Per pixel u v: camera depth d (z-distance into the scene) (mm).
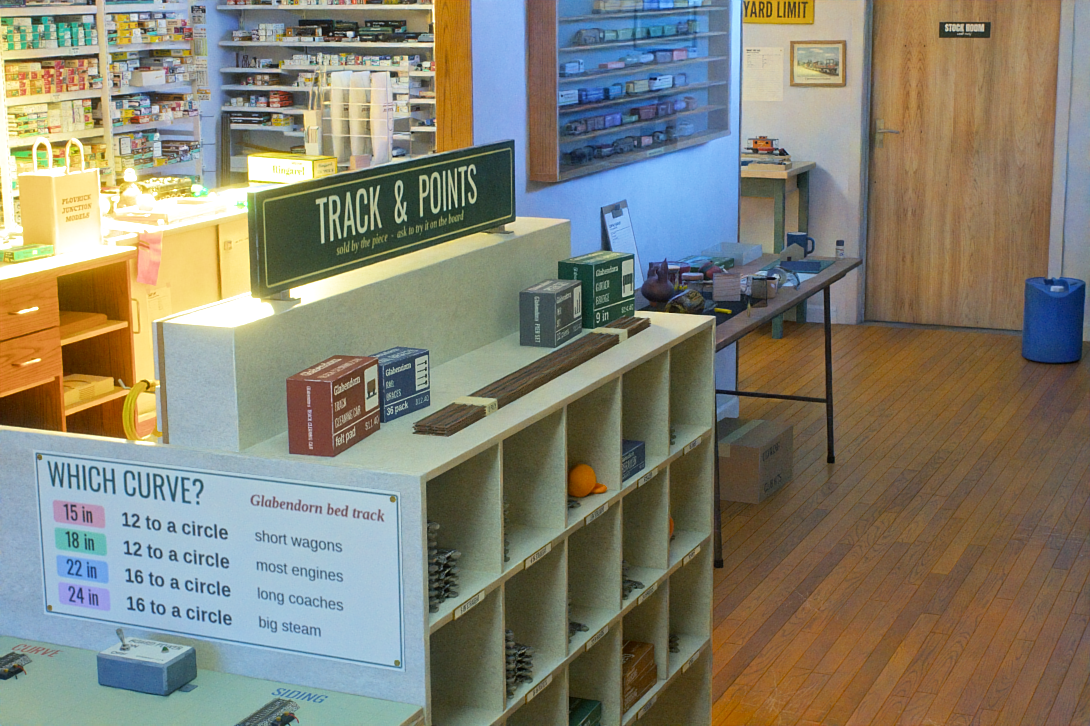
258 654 2643
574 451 3210
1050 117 9231
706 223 7209
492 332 3366
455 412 2754
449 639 2810
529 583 3016
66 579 2759
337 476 2529
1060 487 6648
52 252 6183
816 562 5831
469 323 3274
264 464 2575
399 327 3031
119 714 2522
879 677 4879
